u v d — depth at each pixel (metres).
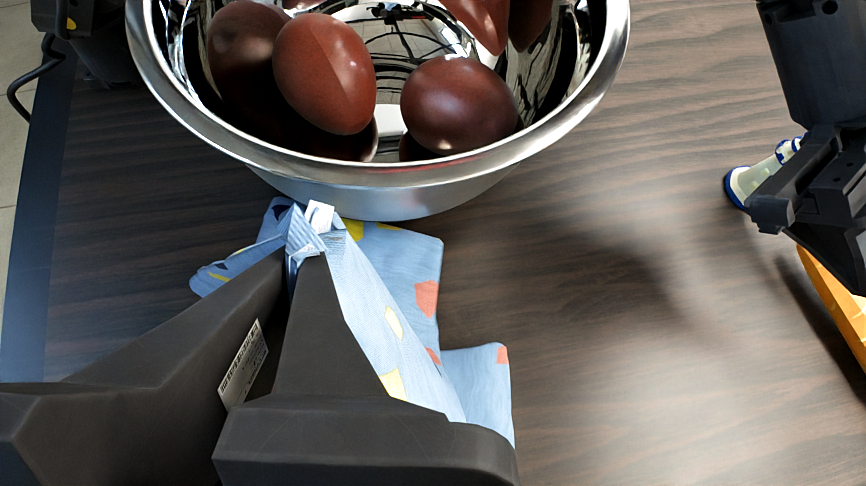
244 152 0.189
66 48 0.359
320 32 0.292
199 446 0.085
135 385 0.073
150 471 0.072
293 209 0.116
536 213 0.329
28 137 0.329
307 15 0.301
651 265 0.321
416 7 0.351
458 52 0.354
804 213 0.212
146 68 0.201
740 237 0.333
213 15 0.280
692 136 0.361
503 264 0.315
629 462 0.276
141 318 0.287
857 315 0.291
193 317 0.092
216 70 0.287
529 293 0.309
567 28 0.275
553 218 0.328
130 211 0.311
